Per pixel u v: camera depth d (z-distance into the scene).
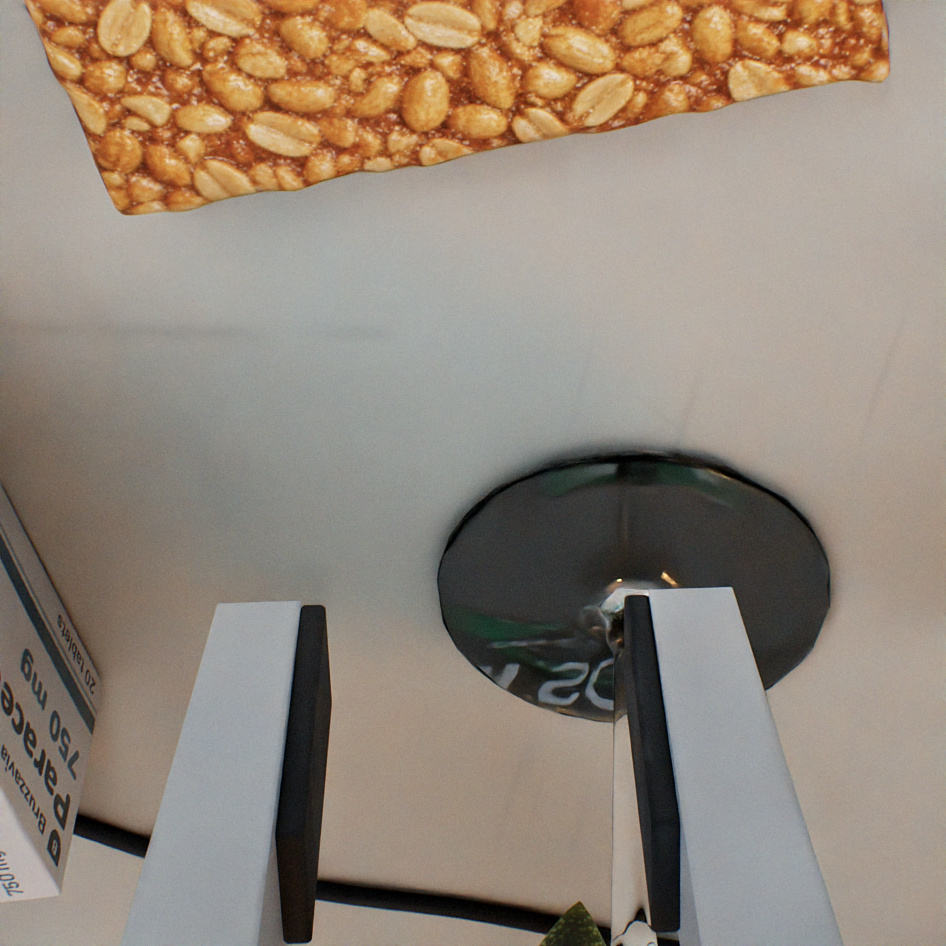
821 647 0.472
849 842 0.513
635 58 0.364
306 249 0.411
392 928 0.540
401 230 0.408
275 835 0.175
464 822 0.514
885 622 0.467
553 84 0.368
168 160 0.381
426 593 0.467
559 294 0.415
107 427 0.441
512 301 0.417
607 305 0.417
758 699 0.186
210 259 0.414
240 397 0.435
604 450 0.440
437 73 0.368
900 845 0.512
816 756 0.494
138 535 0.460
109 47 0.367
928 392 0.427
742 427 0.434
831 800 0.504
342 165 0.381
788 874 0.166
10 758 0.438
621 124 0.373
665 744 0.183
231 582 0.467
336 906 0.536
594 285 0.414
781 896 0.163
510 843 0.518
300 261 0.413
